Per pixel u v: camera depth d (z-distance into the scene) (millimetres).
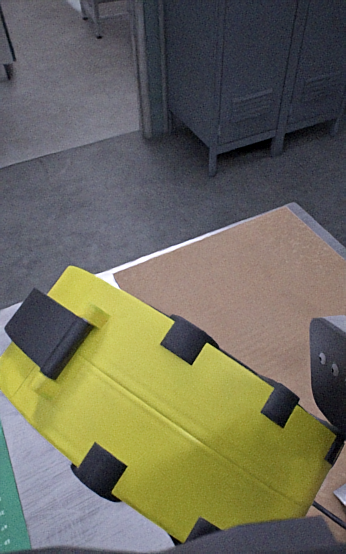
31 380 85
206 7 1577
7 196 1978
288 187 1988
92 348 82
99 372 80
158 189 1994
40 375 79
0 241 1779
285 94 1913
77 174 2083
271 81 1831
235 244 486
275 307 426
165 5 1849
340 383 87
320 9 1706
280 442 78
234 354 392
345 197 1933
